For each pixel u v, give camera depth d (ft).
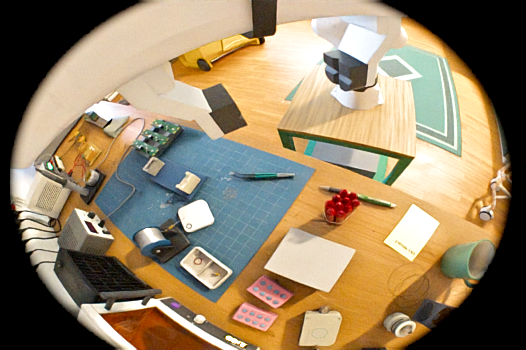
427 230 1.004
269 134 4.627
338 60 0.230
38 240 1.288
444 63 4.678
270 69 5.786
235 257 1.204
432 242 0.962
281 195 1.317
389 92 2.173
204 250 1.242
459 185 3.132
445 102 3.988
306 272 0.933
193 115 0.215
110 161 1.872
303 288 1.046
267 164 1.432
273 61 5.994
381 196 1.175
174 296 1.158
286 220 1.249
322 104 2.276
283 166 1.400
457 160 3.346
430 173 3.429
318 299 0.995
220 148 1.578
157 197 1.517
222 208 1.362
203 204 1.365
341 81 0.257
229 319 1.029
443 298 0.756
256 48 6.715
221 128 0.252
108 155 1.928
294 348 0.855
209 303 1.101
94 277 0.893
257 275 1.136
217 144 1.602
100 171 1.799
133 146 1.739
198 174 1.484
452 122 3.710
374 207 1.159
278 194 1.324
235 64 6.360
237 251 1.219
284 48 6.340
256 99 5.235
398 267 0.963
